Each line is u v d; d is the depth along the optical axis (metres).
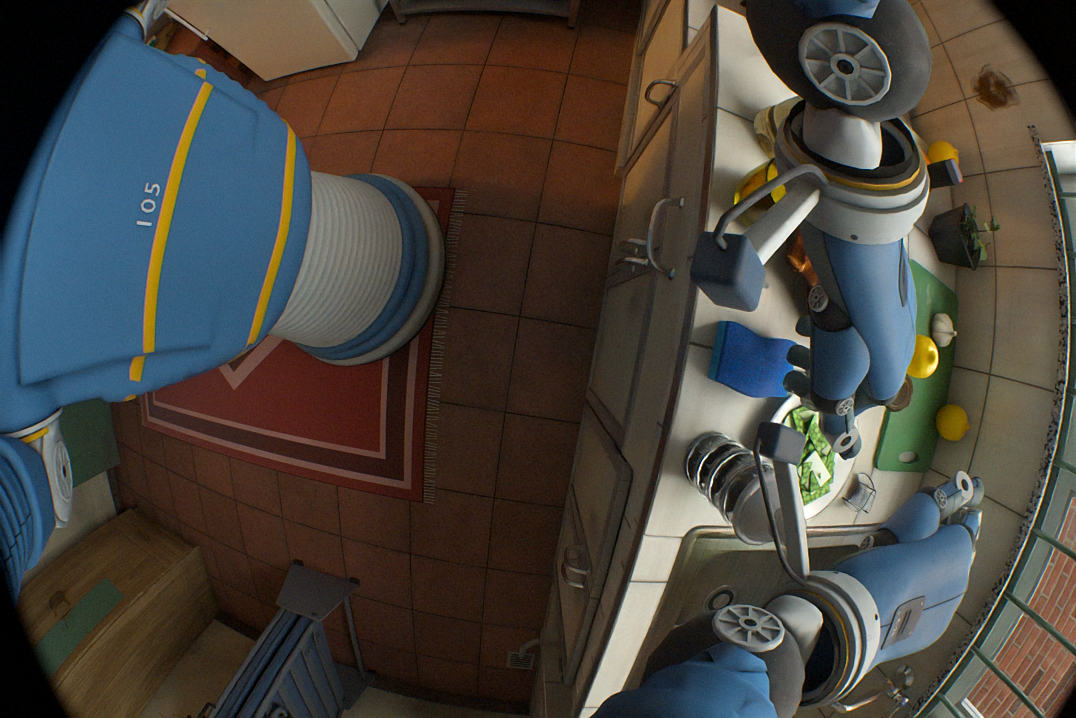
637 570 0.448
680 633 0.145
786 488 0.176
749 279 0.102
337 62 0.828
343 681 1.294
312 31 0.597
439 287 1.051
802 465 0.398
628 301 0.779
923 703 0.269
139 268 0.198
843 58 0.059
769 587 0.702
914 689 0.315
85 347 0.134
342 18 0.628
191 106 0.171
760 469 0.169
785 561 0.163
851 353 0.187
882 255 0.137
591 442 0.958
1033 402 0.231
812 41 0.061
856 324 0.174
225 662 1.038
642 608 0.463
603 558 0.656
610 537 0.647
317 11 0.505
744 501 0.287
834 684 0.124
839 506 0.461
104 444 0.947
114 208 0.128
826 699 0.124
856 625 0.129
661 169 0.624
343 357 0.952
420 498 1.244
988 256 0.312
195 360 0.351
